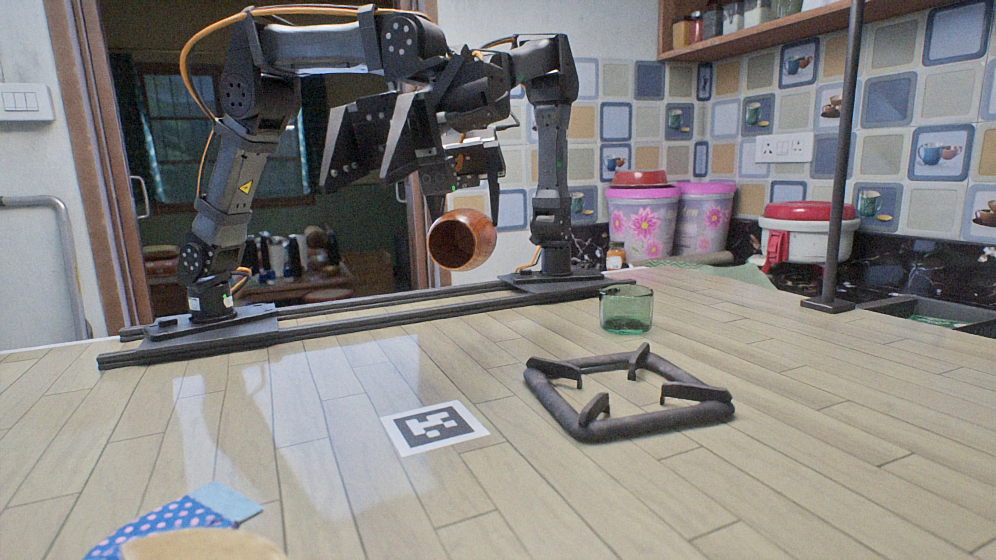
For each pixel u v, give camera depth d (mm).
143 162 4674
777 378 649
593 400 543
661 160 2174
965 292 1426
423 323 925
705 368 688
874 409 564
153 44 4584
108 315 1540
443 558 372
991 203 1366
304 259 3818
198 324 835
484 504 429
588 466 477
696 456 487
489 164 692
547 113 1013
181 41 4656
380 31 617
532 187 1978
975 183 1392
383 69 627
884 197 1602
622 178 1943
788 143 1864
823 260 1567
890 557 359
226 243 806
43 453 533
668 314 928
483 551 378
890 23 1533
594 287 1047
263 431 562
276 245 3668
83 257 1499
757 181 2010
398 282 5390
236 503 438
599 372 687
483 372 700
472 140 697
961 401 575
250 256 3682
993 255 1362
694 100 2183
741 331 826
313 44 657
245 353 805
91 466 506
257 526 412
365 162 578
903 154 1541
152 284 4255
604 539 385
